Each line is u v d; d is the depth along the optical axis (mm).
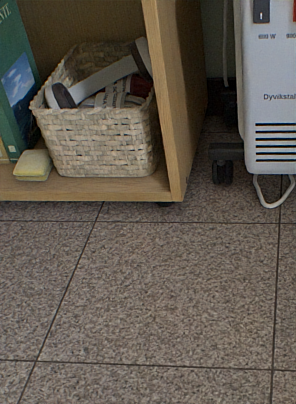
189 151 910
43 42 1032
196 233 861
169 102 746
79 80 999
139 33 1005
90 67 1012
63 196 881
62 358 699
